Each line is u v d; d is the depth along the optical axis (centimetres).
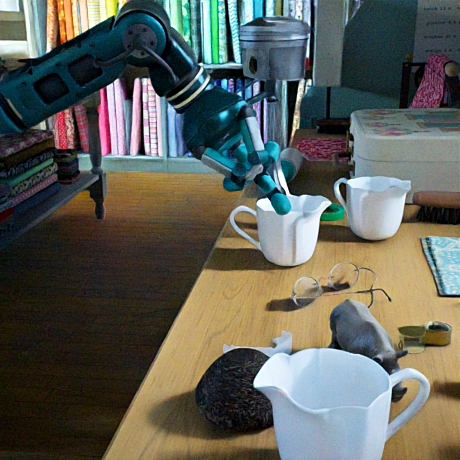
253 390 56.7
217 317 77.7
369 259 94.4
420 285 85.8
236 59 498.9
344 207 106.3
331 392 54.3
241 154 89.4
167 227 399.8
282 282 87.1
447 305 80.2
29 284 322.1
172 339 72.8
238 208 91.9
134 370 245.9
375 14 243.4
